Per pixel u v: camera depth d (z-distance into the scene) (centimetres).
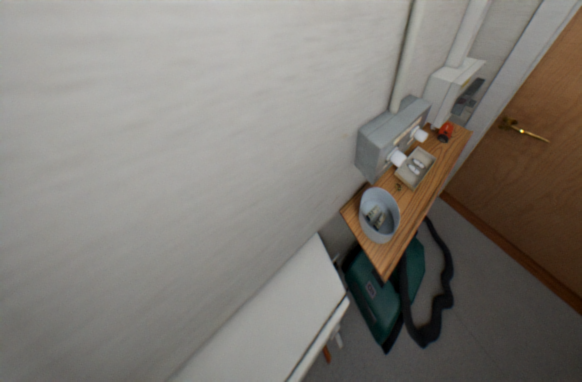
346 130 30.7
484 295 77.5
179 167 14.0
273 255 32.9
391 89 36.3
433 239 95.8
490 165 89.0
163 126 12.1
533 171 75.1
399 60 32.9
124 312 16.5
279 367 27.7
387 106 39.0
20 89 7.8
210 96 13.3
